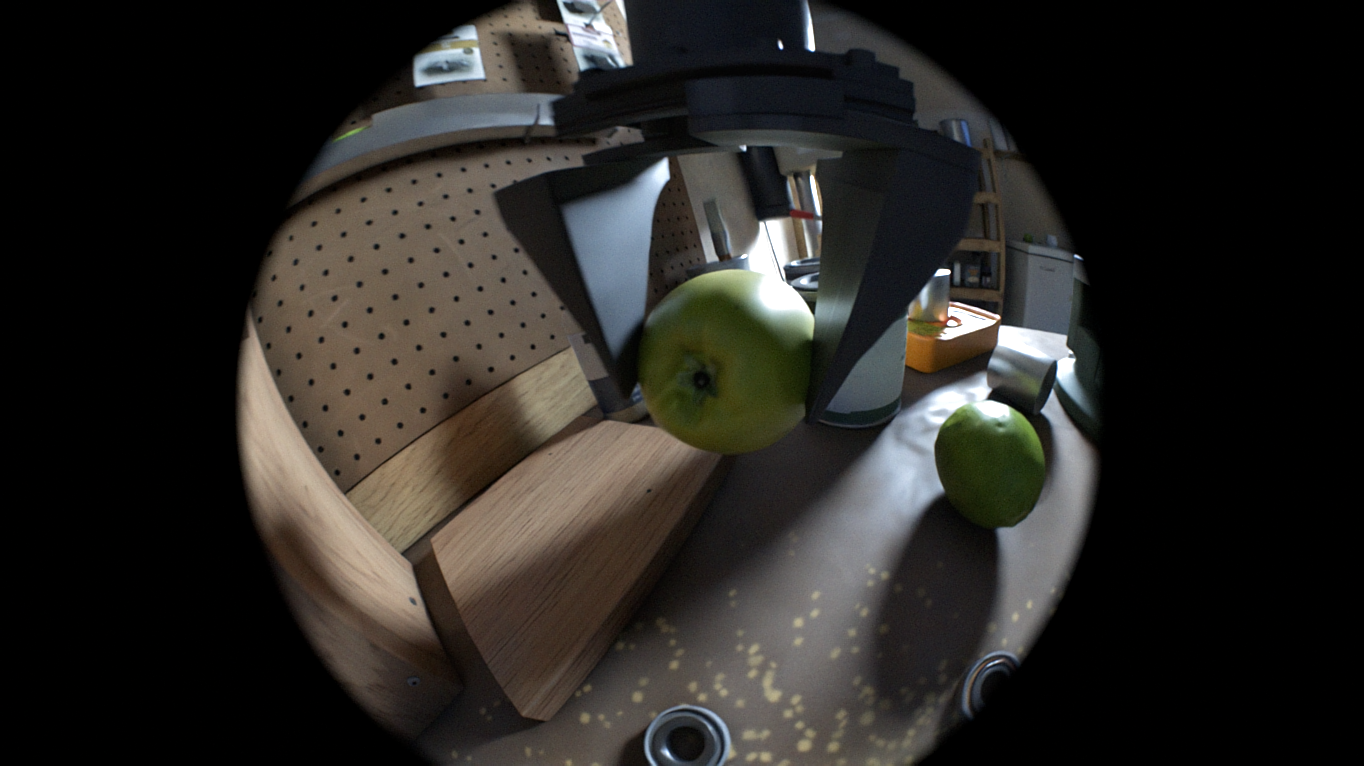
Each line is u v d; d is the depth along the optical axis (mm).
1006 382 126
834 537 121
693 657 93
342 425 144
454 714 69
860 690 60
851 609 89
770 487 163
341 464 144
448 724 62
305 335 110
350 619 52
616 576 119
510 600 116
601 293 79
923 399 178
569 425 279
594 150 275
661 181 111
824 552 116
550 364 295
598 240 73
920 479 126
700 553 139
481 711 73
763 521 144
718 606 111
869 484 138
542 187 53
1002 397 140
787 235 835
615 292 86
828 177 78
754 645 90
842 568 106
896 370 155
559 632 98
